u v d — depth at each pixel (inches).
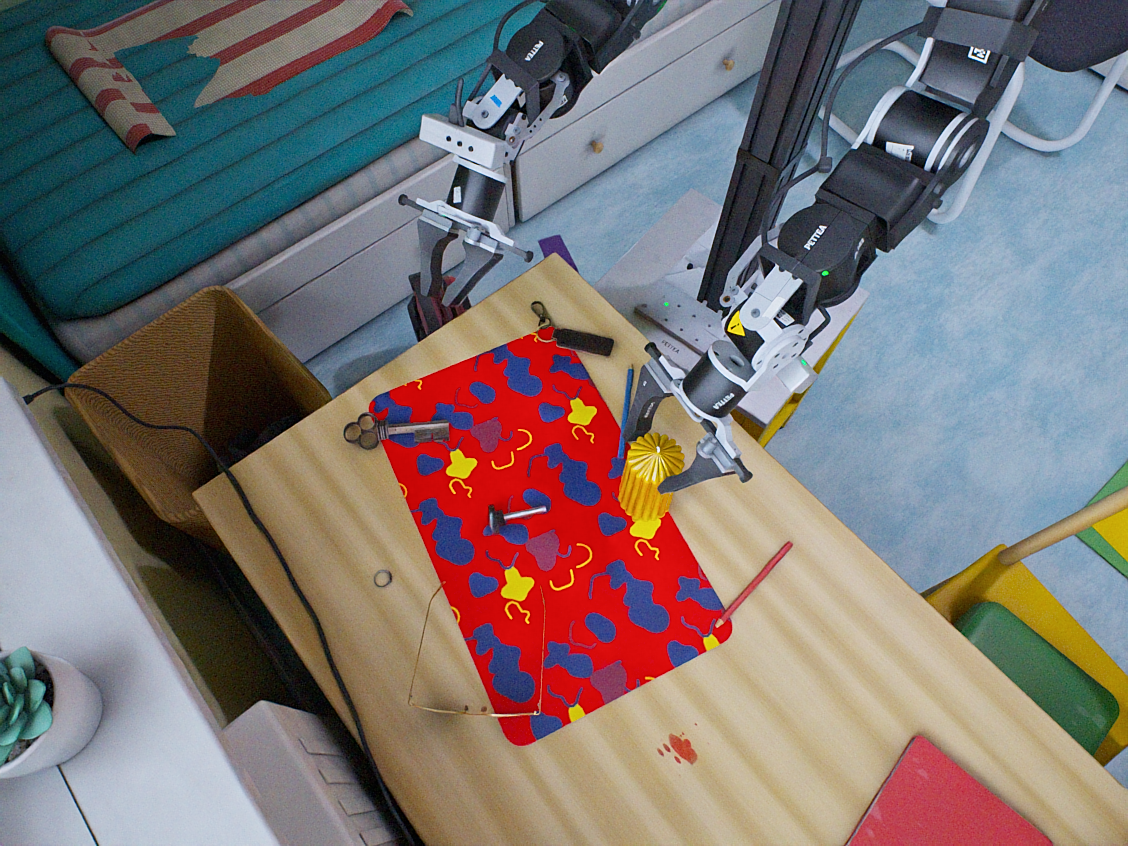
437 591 31.75
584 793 28.86
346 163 54.53
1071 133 79.04
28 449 25.51
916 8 88.09
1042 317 68.57
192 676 36.13
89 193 51.35
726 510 34.04
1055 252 71.94
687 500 34.25
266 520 33.74
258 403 58.04
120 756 21.26
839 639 31.50
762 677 30.80
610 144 73.02
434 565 32.77
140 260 49.44
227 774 21.06
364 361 66.19
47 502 24.66
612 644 31.29
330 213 56.18
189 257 50.87
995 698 30.48
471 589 32.30
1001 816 28.16
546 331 38.26
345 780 28.05
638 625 31.65
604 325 38.53
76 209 50.76
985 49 22.12
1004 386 65.31
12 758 19.42
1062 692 37.73
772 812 28.60
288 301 58.62
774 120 32.62
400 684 30.62
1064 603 56.86
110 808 20.67
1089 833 28.34
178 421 53.10
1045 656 38.51
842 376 65.70
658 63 68.70
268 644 53.04
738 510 34.05
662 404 36.48
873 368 66.08
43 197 51.36
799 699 30.42
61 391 51.80
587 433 35.68
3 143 53.65
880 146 25.20
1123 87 81.29
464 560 32.88
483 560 32.88
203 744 21.40
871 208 23.88
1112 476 61.55
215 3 60.27
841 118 79.94
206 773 21.07
